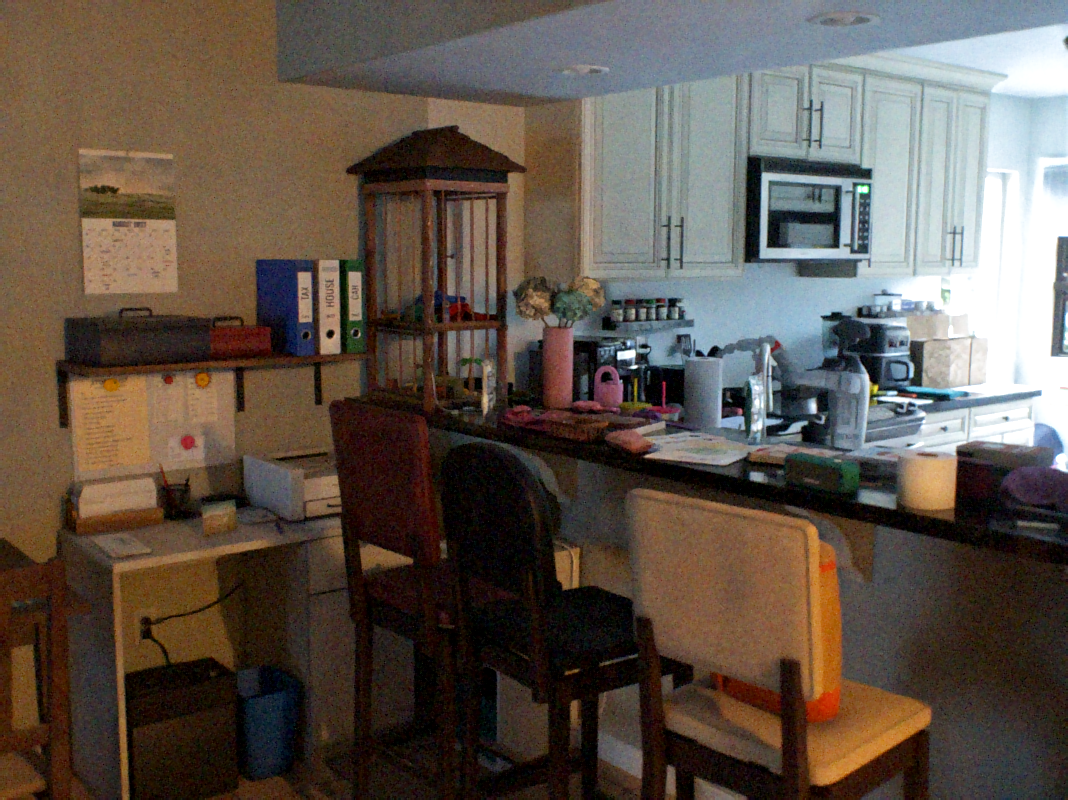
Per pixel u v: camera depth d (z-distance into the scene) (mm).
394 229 4009
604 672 2419
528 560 2299
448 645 2634
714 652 1917
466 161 3596
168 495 3509
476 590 2771
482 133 4203
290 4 3573
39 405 3318
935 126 5455
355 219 3907
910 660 2666
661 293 4869
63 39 3258
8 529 3298
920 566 2626
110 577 3038
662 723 2056
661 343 4900
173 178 3486
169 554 3098
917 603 2640
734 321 5180
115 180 3378
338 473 2810
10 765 2469
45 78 3238
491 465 2348
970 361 5726
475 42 2975
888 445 4848
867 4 2500
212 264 3603
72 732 3430
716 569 1884
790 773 1835
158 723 3167
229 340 3441
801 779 1833
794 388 4620
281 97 3693
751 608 1846
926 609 2623
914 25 2727
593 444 2995
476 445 2392
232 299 3657
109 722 3140
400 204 3918
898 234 5355
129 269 3430
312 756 3466
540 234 4291
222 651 3759
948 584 2574
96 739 3246
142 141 3427
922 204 5449
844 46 3007
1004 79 5722
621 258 4266
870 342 5366
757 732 1956
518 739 3473
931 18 2645
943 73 5428
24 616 2580
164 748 3185
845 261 5070
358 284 3624
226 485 3709
